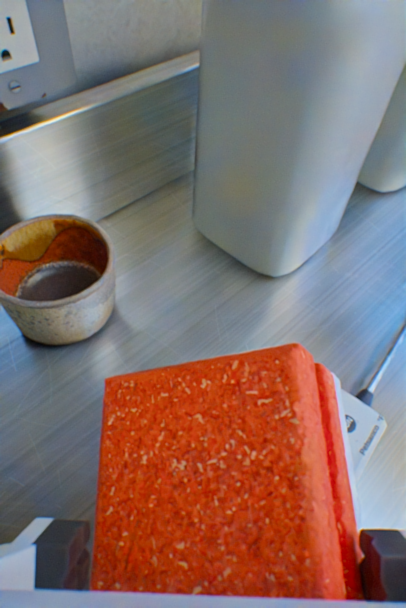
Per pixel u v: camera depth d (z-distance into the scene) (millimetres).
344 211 395
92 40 305
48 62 236
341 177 426
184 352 295
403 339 313
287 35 393
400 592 101
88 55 309
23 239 288
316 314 322
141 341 298
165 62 337
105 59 321
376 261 359
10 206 297
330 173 429
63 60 241
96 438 256
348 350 304
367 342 309
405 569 101
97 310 272
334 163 440
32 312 249
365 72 544
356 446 244
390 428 271
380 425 253
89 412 265
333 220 387
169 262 344
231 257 352
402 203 407
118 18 308
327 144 460
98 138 314
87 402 269
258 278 340
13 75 227
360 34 481
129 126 328
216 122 397
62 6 224
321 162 439
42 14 219
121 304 316
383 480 251
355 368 296
